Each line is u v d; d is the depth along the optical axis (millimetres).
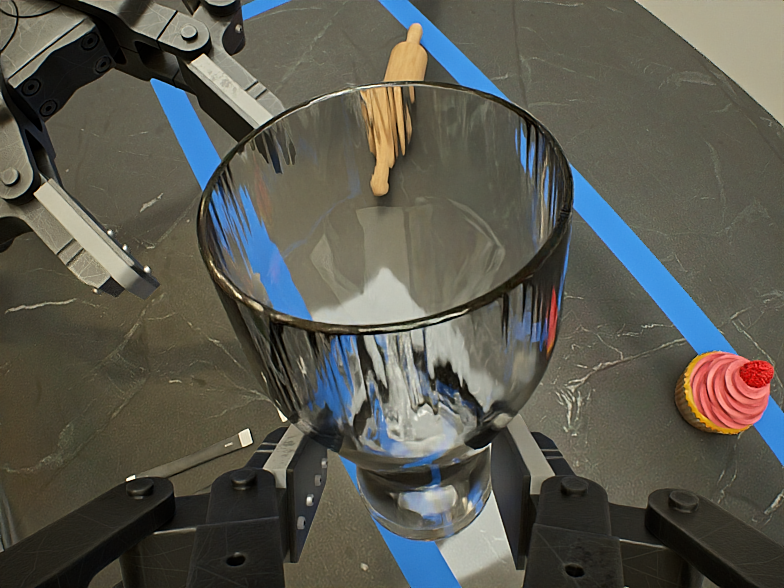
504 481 110
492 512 346
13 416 395
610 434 363
